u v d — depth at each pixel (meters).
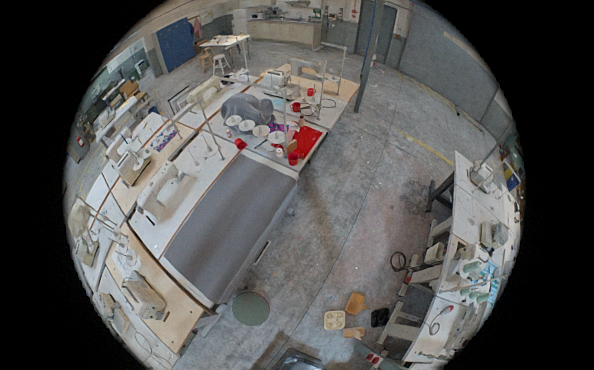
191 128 1.858
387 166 2.521
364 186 2.365
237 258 1.200
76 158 2.593
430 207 2.081
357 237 2.057
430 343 0.804
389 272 1.849
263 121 1.614
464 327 0.709
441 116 3.274
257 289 1.792
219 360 1.341
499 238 0.948
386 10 2.719
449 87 3.449
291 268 1.905
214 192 1.446
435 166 2.555
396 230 2.082
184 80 3.880
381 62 4.317
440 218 2.133
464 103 3.431
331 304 1.716
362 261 1.927
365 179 2.414
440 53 2.824
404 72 4.049
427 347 0.790
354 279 1.836
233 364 1.334
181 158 1.630
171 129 1.557
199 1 3.253
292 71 2.272
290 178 1.488
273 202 1.394
